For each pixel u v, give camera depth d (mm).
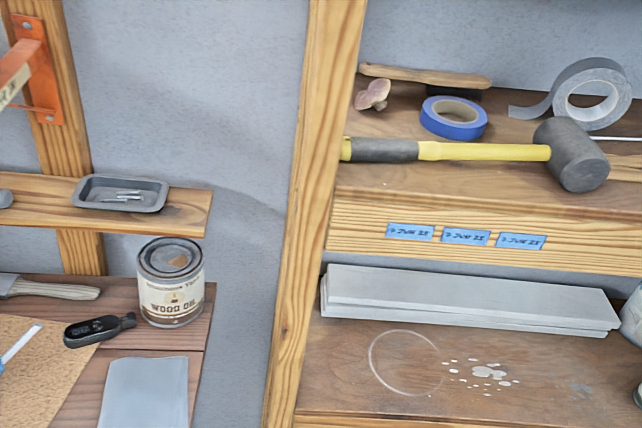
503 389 1024
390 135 755
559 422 992
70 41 853
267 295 1214
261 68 885
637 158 784
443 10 841
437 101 807
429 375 1022
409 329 1097
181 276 960
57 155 928
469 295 1116
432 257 728
